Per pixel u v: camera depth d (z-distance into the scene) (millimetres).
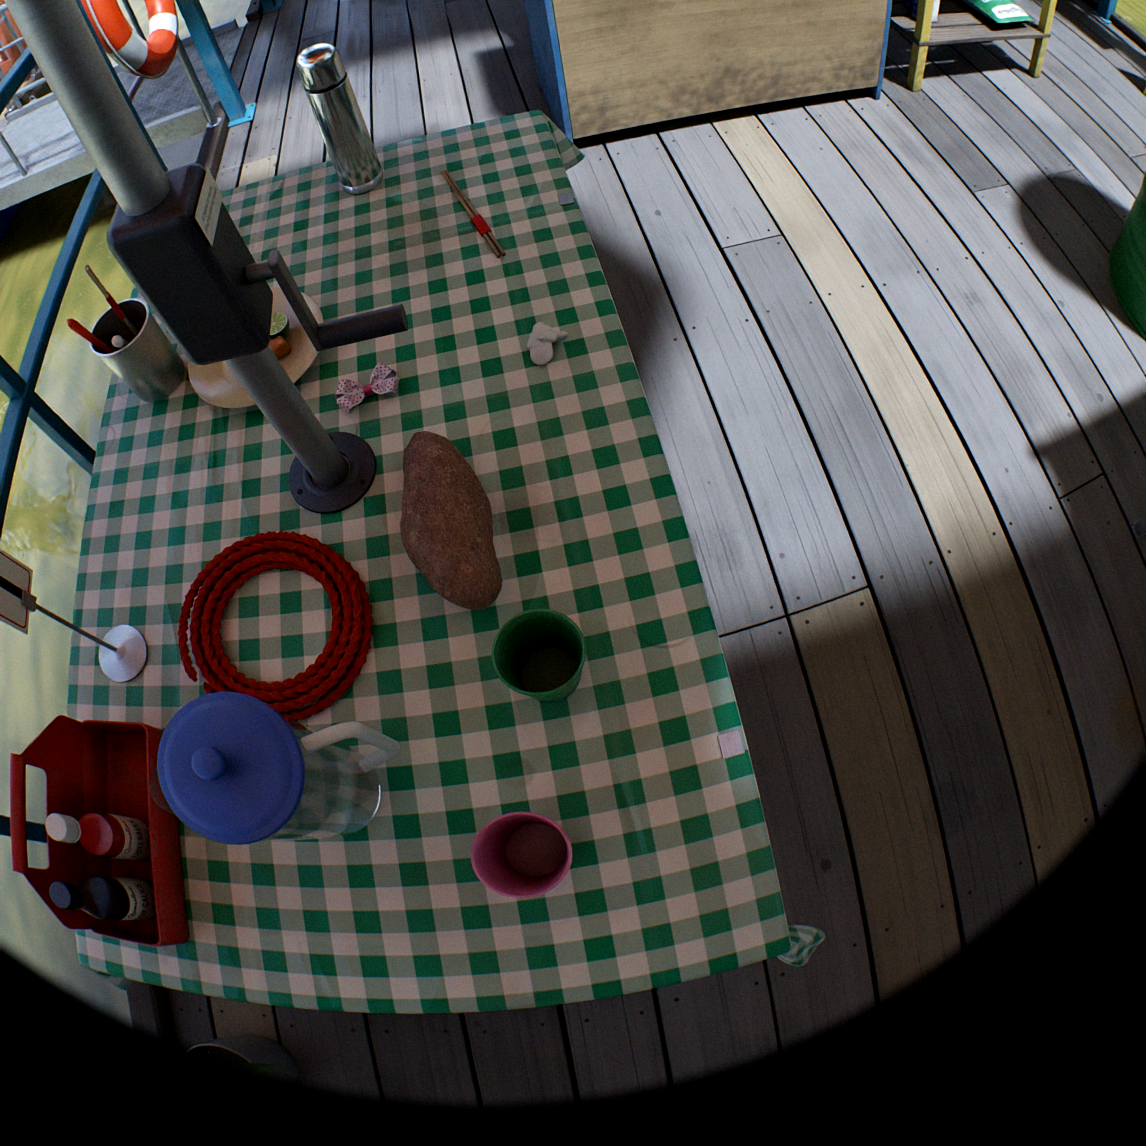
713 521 1404
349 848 507
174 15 2158
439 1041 754
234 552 722
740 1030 672
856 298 1692
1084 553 1095
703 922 408
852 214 1885
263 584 707
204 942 436
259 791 381
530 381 821
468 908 455
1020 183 1830
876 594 1210
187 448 846
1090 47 2288
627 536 676
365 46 3091
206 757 380
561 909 443
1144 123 1901
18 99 3638
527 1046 730
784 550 1325
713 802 485
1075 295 1520
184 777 390
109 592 723
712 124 2264
